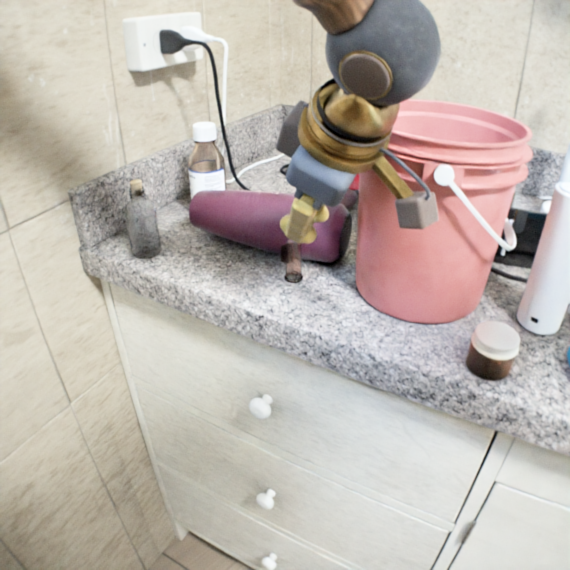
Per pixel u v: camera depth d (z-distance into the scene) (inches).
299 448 25.09
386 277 19.06
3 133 19.21
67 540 29.88
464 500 22.20
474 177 15.60
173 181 29.32
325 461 24.51
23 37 18.47
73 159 23.09
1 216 20.36
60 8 19.53
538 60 27.89
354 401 21.11
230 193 23.94
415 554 24.88
